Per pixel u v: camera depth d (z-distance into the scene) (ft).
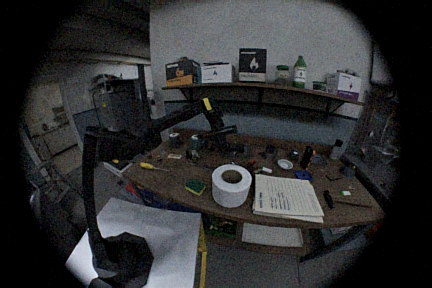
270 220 1.042
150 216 1.187
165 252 0.807
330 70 1.466
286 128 2.371
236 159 2.254
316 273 1.229
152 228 1.041
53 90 5.800
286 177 1.663
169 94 2.989
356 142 1.635
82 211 2.838
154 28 2.206
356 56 1.033
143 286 0.455
